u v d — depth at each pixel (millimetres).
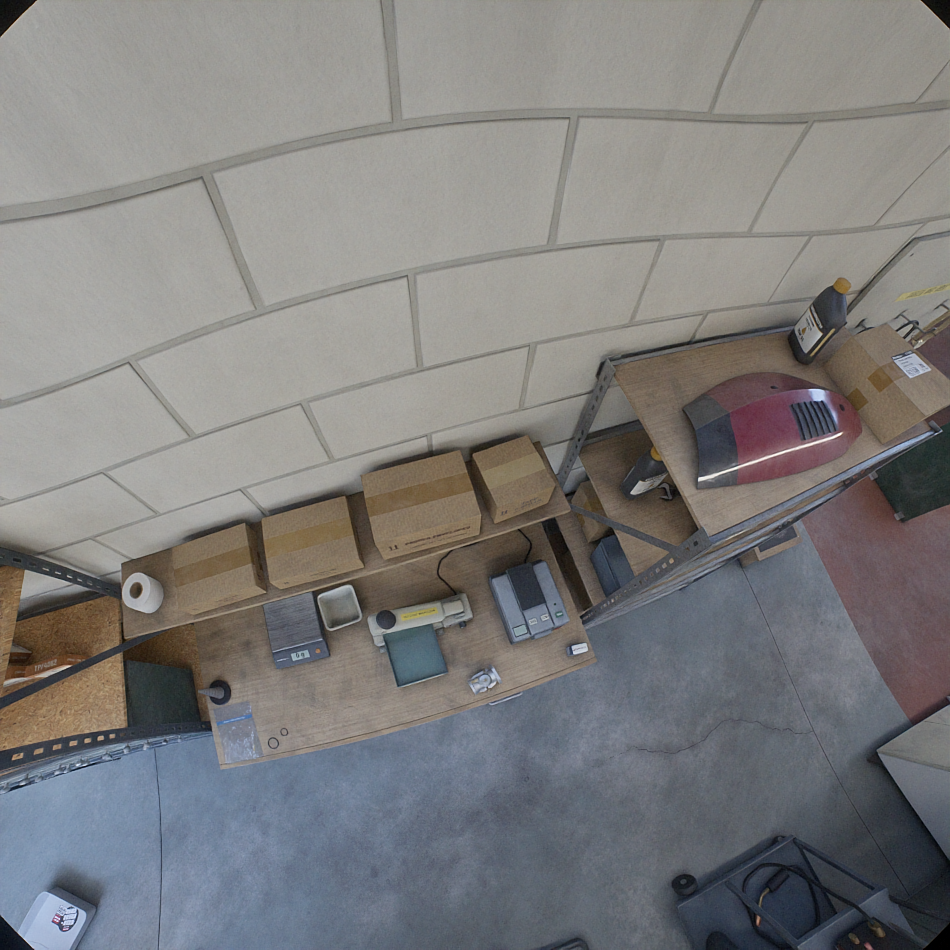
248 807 1825
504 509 1048
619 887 1709
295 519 1027
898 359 848
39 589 979
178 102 320
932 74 528
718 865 1745
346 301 623
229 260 487
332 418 849
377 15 316
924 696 2111
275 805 1843
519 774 1987
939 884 1698
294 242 505
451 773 1983
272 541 999
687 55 415
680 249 728
